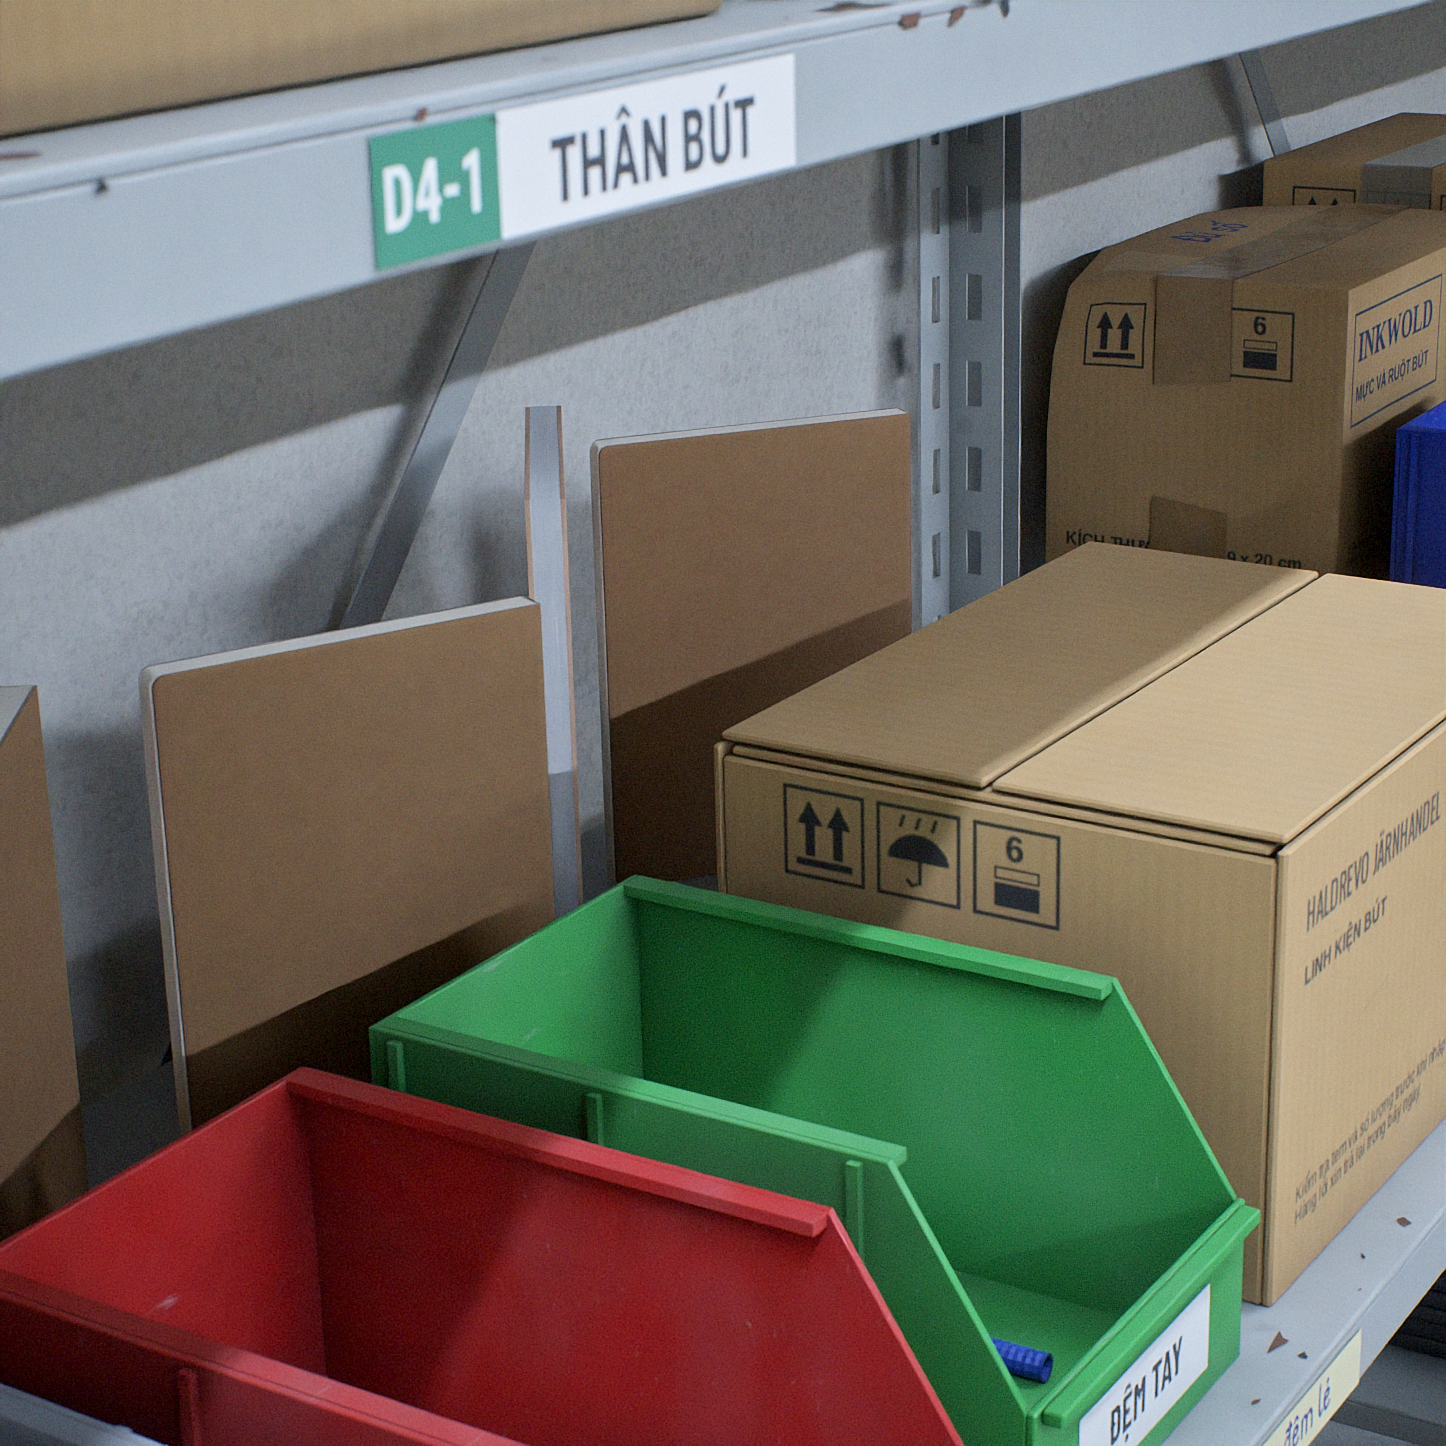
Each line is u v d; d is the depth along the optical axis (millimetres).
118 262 424
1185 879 973
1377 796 1013
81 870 1196
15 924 954
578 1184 860
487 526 1397
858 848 1042
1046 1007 974
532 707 1089
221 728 1025
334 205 462
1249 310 1712
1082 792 995
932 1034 1002
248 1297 902
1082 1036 969
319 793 1052
